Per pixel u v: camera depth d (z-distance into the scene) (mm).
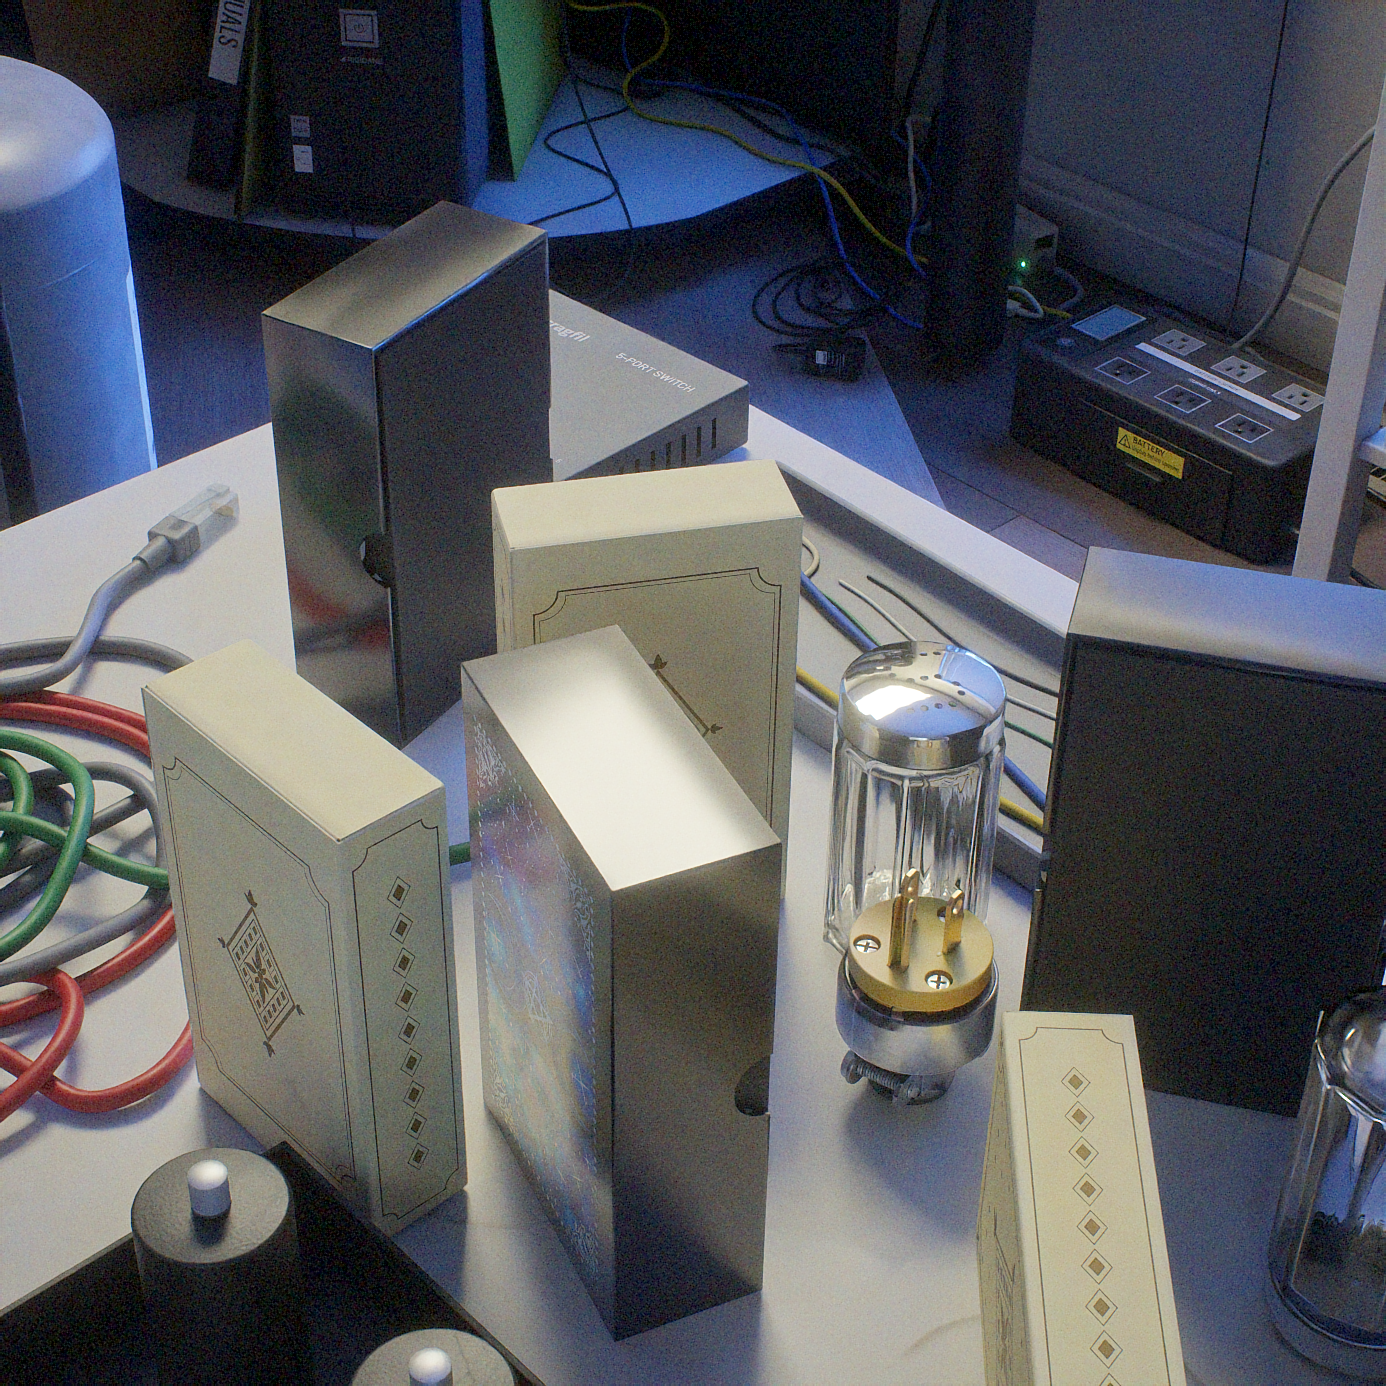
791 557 616
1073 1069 529
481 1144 608
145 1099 619
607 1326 562
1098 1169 506
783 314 2436
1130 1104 521
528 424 734
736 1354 559
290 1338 510
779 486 621
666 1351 559
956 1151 609
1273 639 552
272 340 671
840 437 2250
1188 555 2106
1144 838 579
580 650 545
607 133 2535
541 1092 566
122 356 1366
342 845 509
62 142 1289
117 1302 553
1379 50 2192
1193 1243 586
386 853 520
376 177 2323
